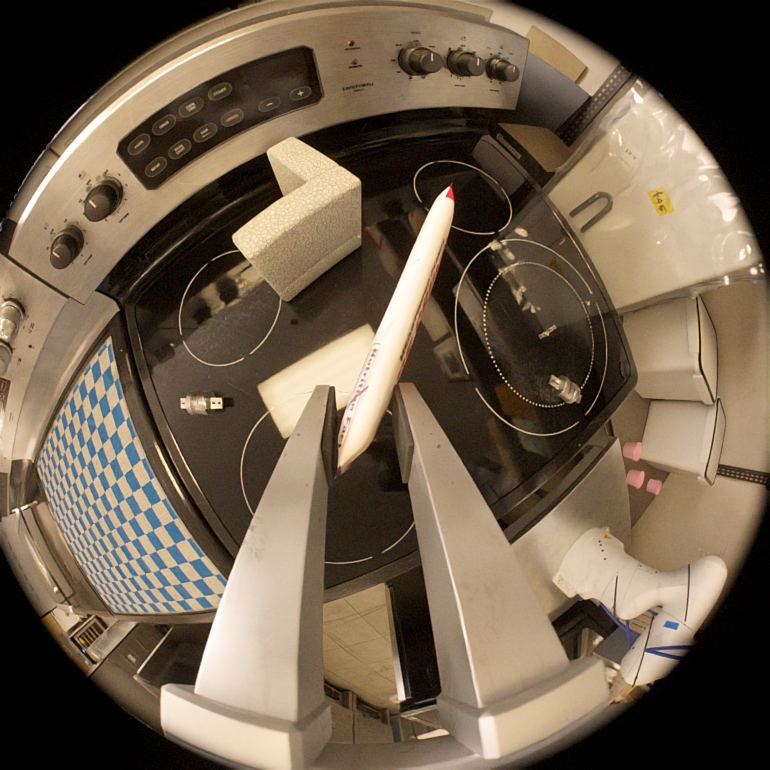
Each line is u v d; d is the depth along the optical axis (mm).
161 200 169
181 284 282
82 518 258
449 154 303
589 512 385
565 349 307
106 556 261
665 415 395
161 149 114
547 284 307
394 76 147
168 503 277
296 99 145
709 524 259
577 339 308
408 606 783
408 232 297
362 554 291
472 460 299
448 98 192
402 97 182
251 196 281
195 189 188
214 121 124
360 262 294
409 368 296
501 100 196
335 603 1186
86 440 266
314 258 244
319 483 62
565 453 304
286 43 67
